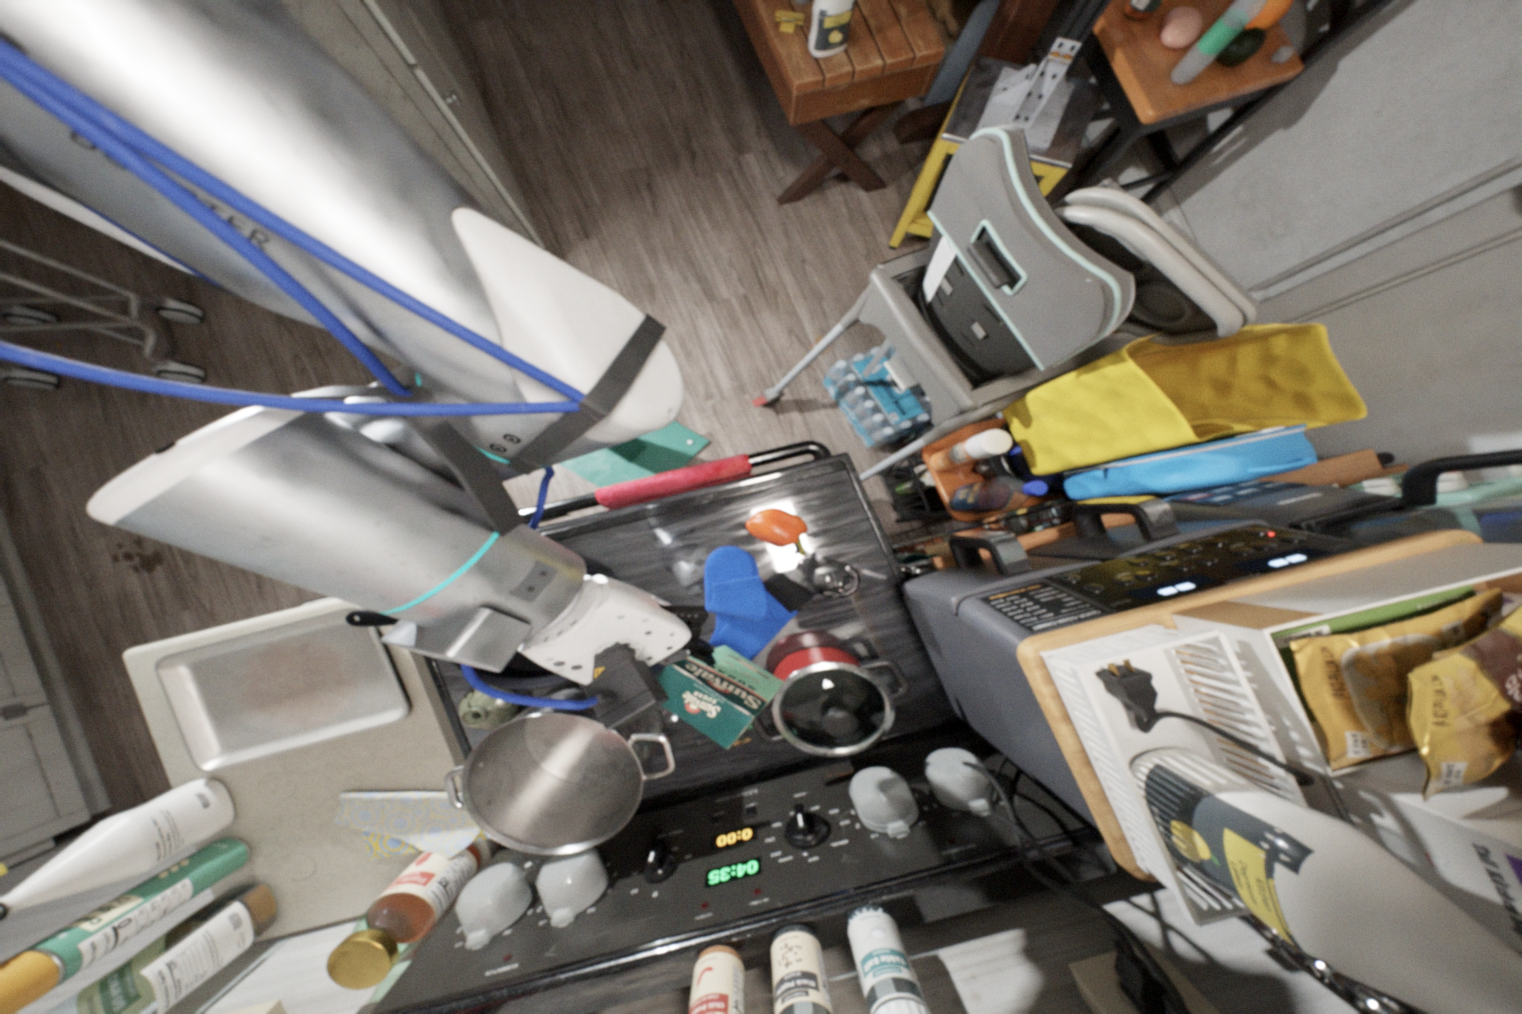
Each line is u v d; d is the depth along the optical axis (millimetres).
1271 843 255
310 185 136
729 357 1642
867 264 1662
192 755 654
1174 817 311
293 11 816
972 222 610
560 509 760
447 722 701
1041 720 404
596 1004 417
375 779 678
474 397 198
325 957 611
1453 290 608
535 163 1672
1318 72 1121
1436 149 1011
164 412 1620
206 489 171
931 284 812
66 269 1226
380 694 683
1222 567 434
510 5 1700
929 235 1551
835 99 1265
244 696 681
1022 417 871
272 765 678
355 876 672
